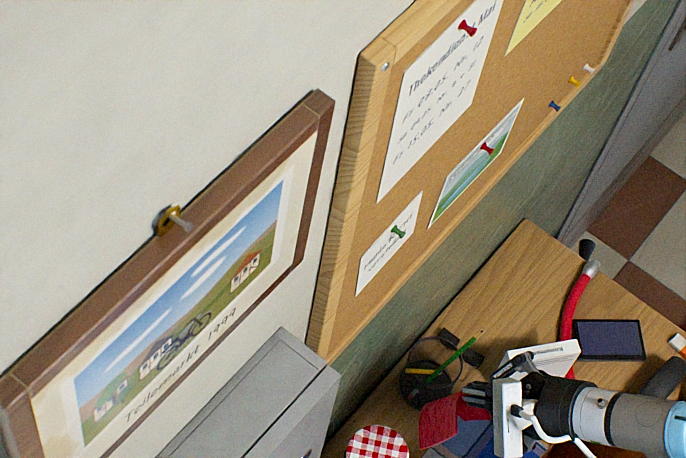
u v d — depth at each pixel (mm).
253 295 980
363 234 1174
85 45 566
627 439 1374
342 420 1844
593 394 1416
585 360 1934
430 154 1194
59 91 572
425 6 904
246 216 840
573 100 1751
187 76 674
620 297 2004
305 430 1192
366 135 956
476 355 1910
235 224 831
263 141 816
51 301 712
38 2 514
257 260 928
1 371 716
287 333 1180
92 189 665
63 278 706
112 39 582
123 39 591
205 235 795
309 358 1169
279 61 768
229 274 892
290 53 774
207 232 794
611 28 1570
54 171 617
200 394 1102
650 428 1352
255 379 1153
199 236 786
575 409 1416
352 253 1186
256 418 1134
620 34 1728
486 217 1767
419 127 1090
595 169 2429
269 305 1105
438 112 1112
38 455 799
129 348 814
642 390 1869
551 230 2519
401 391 1874
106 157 655
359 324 1411
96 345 759
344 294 1268
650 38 1983
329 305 1215
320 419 1222
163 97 666
